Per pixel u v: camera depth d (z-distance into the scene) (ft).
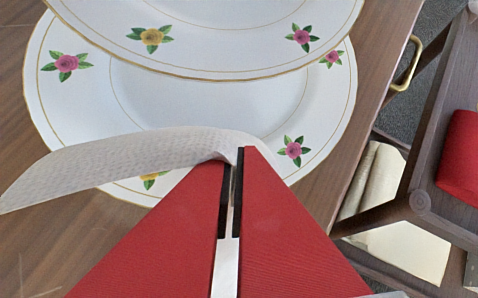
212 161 0.362
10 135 0.859
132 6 0.562
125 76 0.951
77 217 0.842
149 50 0.539
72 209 0.844
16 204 0.305
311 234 0.277
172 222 0.266
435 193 1.553
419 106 4.597
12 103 0.886
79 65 0.888
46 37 0.879
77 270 0.804
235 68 0.577
